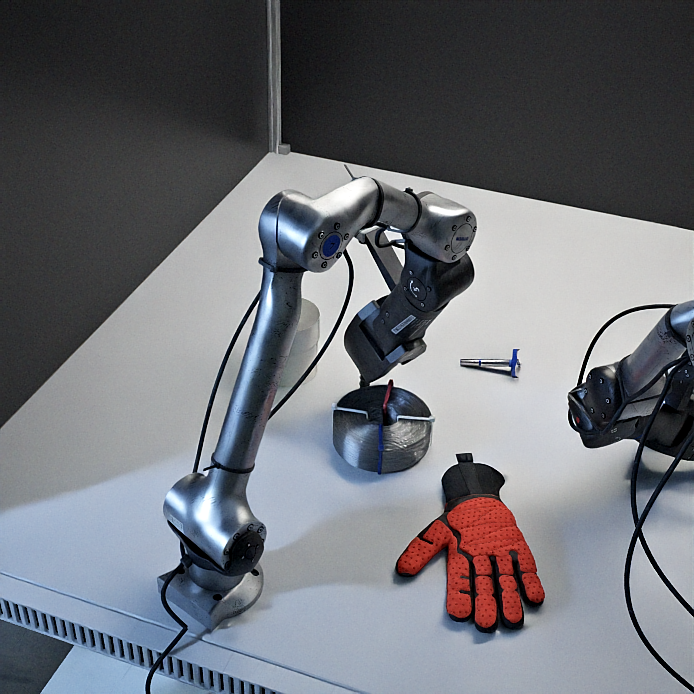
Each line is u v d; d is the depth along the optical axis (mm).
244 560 1168
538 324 1712
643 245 1917
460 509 1338
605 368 1219
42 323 1518
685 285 1815
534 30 1864
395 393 1490
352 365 1613
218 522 1164
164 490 1390
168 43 1676
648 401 1211
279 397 1548
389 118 2057
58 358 1582
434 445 1474
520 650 1202
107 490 1387
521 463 1449
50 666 2066
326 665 1179
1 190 1356
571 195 2012
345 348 1493
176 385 1564
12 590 1255
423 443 1431
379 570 1291
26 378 1512
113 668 1791
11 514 1348
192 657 1186
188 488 1201
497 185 2055
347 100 2067
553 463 1451
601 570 1300
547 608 1251
